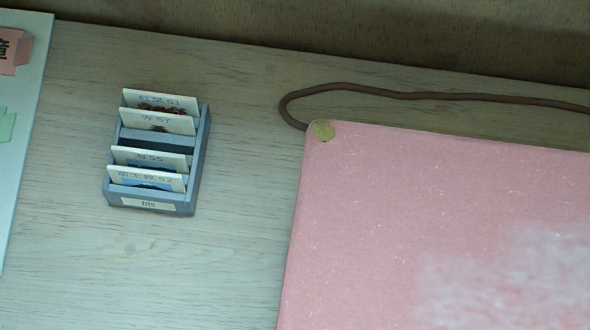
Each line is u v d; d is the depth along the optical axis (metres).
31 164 1.009
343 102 1.026
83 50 1.037
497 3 0.951
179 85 1.029
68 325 0.972
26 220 0.996
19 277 0.983
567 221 0.841
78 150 1.013
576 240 0.837
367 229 0.838
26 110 1.018
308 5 0.993
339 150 0.854
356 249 0.834
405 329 0.819
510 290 0.827
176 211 0.992
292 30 1.034
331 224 0.839
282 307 0.824
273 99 1.026
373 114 1.023
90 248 0.990
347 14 0.997
